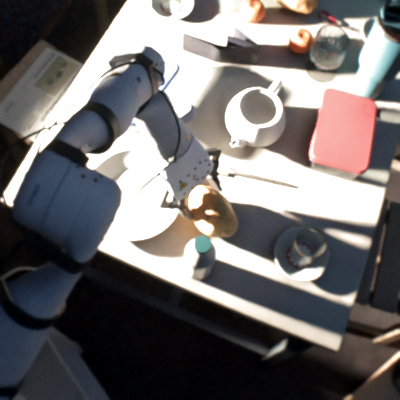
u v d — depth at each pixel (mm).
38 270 612
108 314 1675
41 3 2364
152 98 876
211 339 1633
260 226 1068
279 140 1170
